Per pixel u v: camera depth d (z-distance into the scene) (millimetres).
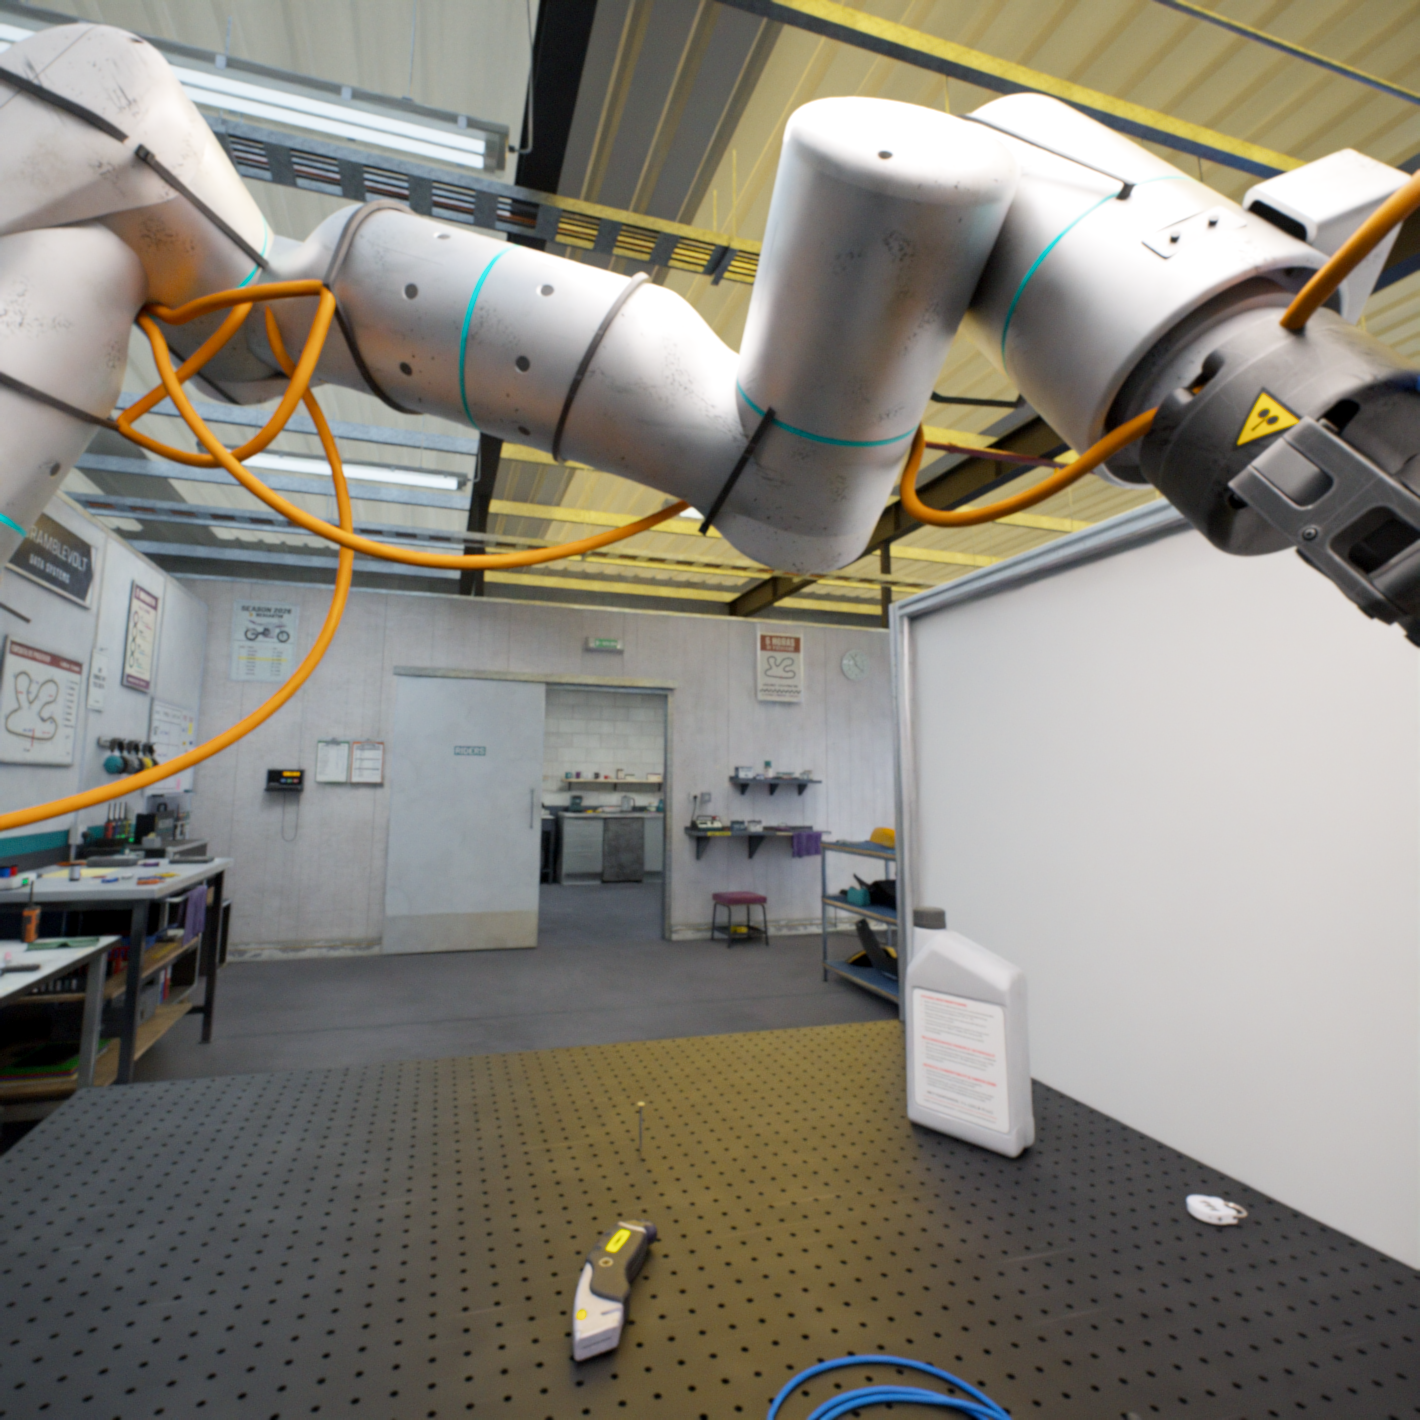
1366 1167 726
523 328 402
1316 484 211
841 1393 539
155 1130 928
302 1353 570
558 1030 4111
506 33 3024
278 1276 658
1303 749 796
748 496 415
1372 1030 726
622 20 2945
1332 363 245
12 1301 623
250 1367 557
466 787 6124
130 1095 1030
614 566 10367
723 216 3957
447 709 6152
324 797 5882
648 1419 515
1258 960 829
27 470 381
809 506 407
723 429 404
